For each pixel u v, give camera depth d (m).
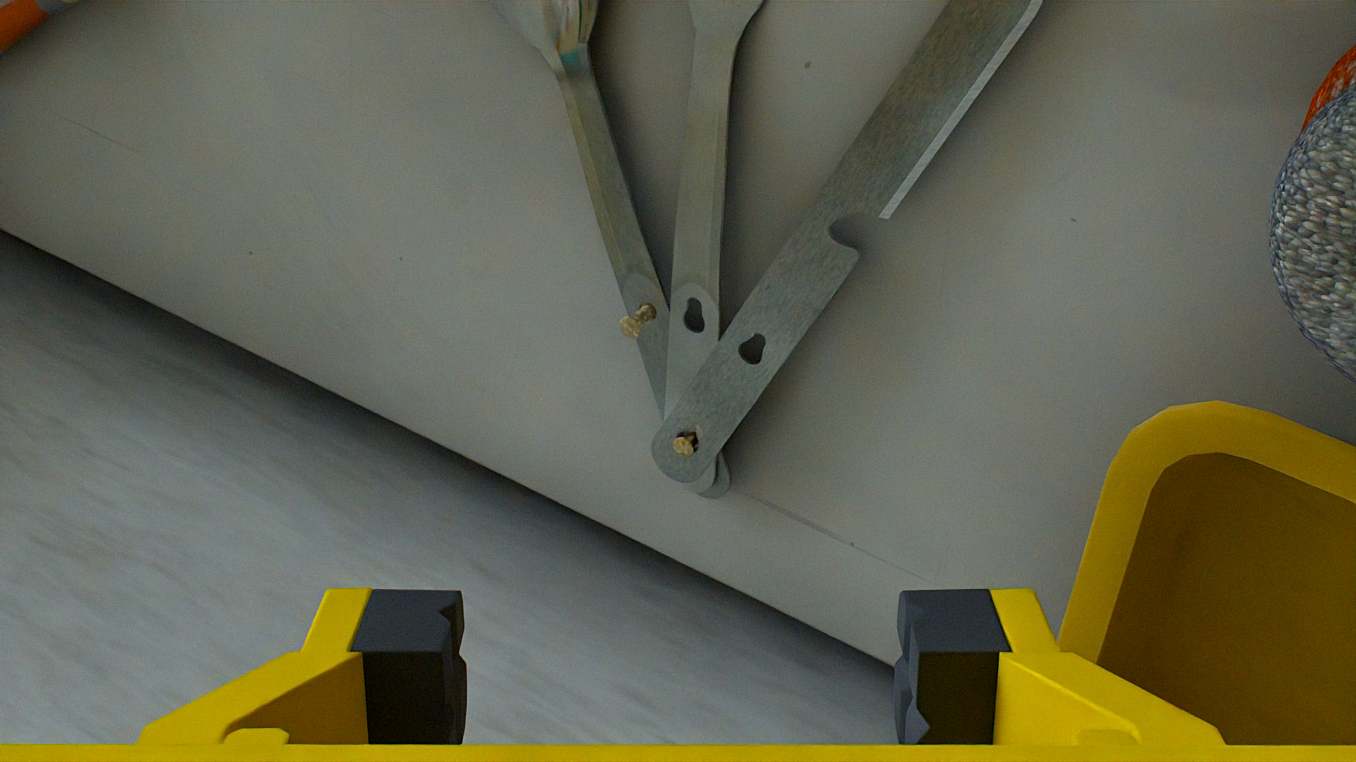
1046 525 0.414
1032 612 0.189
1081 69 0.355
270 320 0.543
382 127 0.475
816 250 0.403
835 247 0.400
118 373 0.574
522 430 0.502
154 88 0.521
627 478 0.487
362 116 0.478
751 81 0.401
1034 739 0.178
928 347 0.409
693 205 0.418
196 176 0.530
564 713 0.468
